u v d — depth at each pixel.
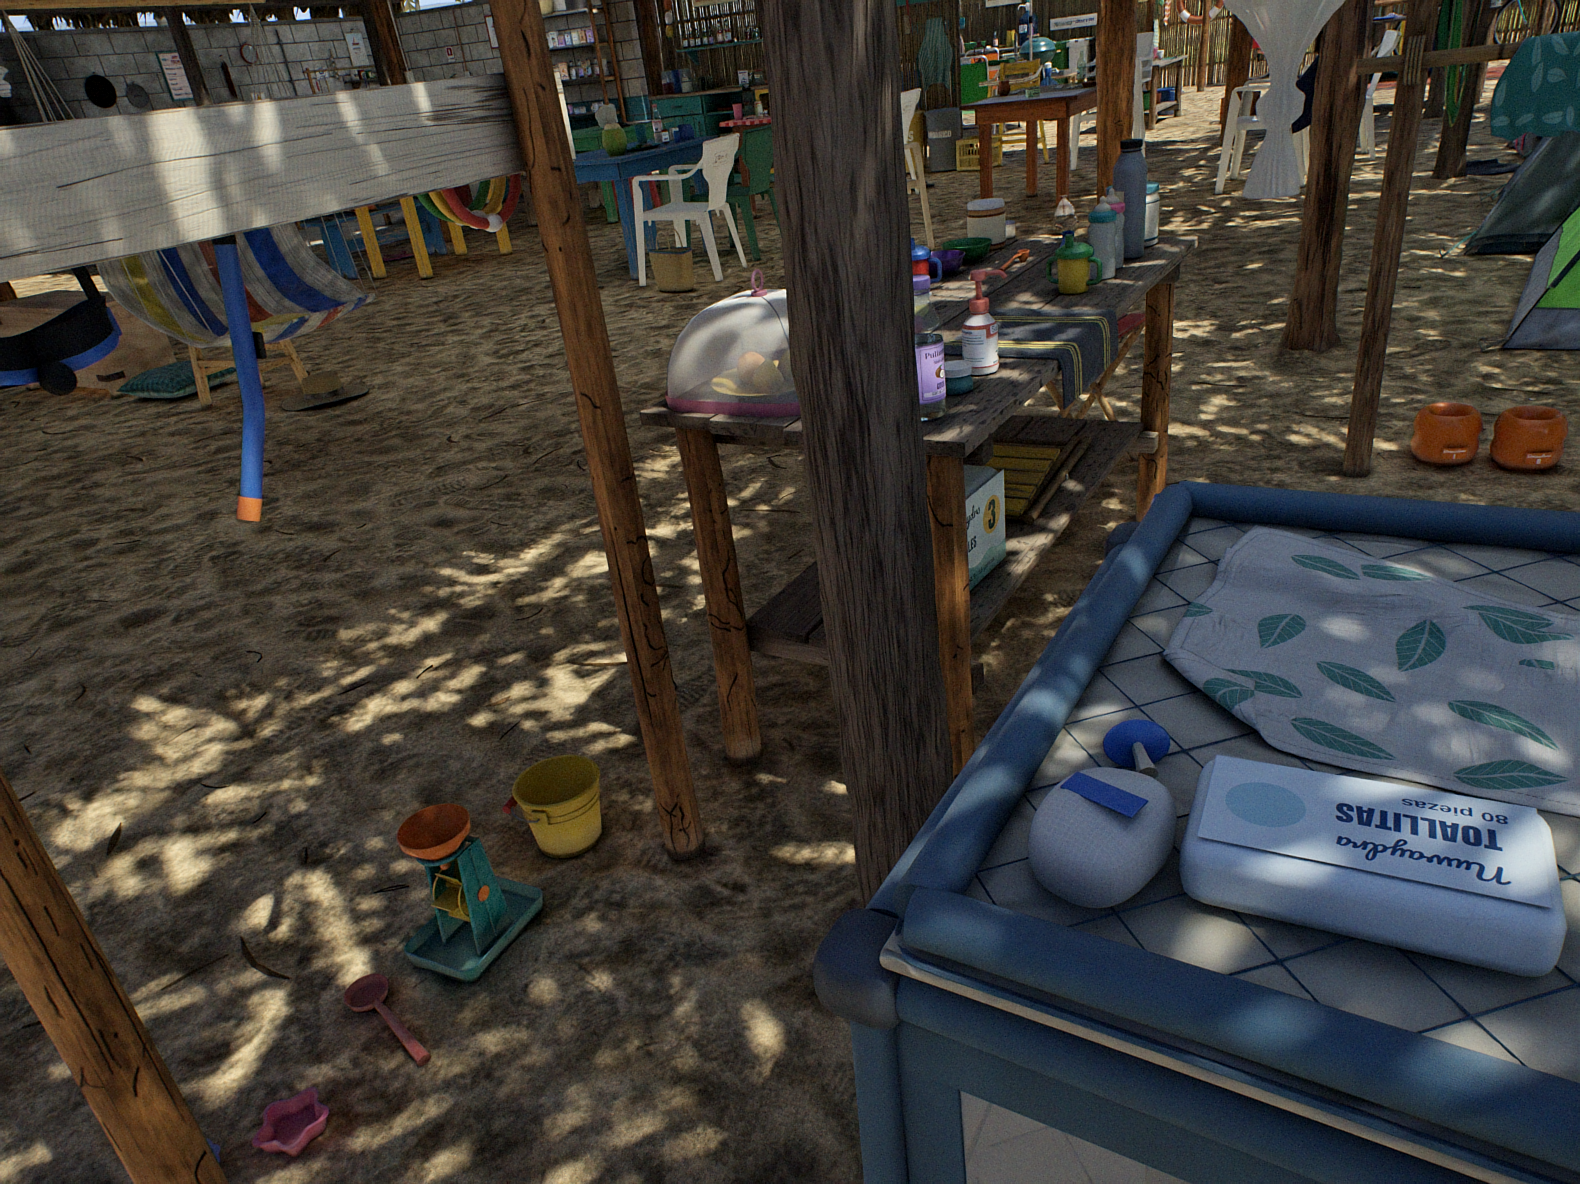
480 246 9.456
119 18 13.216
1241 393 3.853
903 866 0.773
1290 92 2.830
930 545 1.302
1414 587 0.975
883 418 1.185
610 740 2.344
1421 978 0.606
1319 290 4.024
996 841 0.739
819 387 1.158
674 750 1.869
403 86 1.300
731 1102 1.504
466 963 1.789
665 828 1.948
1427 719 0.805
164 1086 1.165
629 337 5.749
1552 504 2.827
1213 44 15.381
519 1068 1.596
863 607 1.288
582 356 1.555
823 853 1.941
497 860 2.021
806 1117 1.472
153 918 1.993
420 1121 1.536
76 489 4.387
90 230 1.034
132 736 2.586
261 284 4.494
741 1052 1.577
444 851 1.684
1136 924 0.662
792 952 1.719
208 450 4.698
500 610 2.969
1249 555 1.015
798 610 2.144
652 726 1.839
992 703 2.301
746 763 2.204
